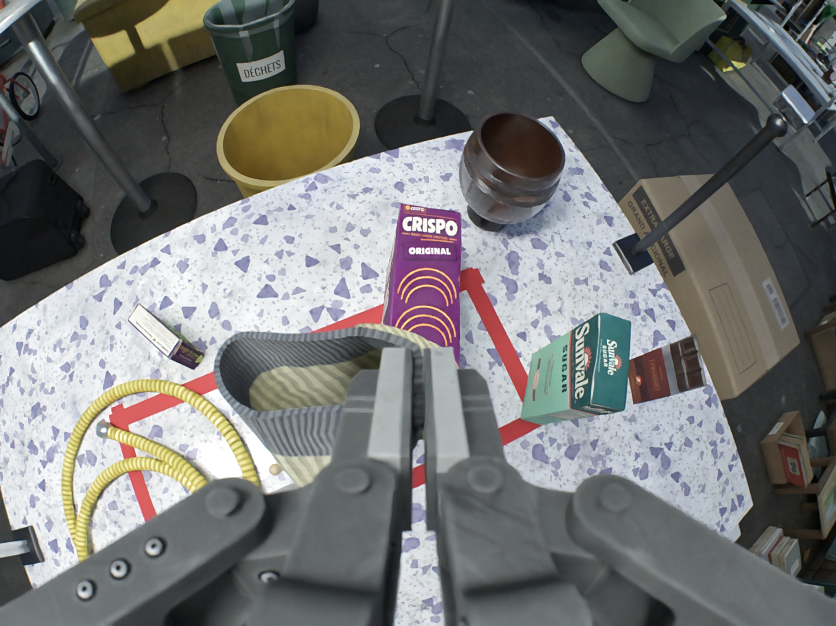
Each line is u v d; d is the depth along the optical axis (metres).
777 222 1.830
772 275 0.972
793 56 1.668
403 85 1.699
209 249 0.507
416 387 0.090
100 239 1.291
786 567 0.929
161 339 0.391
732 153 1.968
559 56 1.971
